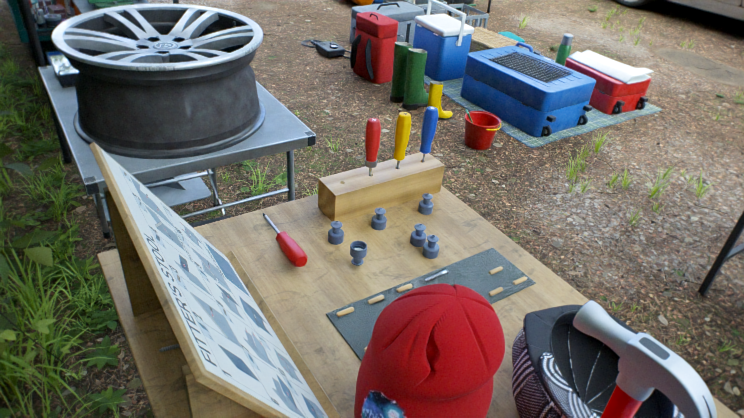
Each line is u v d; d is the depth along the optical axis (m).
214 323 0.587
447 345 0.628
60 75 1.639
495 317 0.692
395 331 0.650
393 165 1.179
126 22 1.510
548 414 0.684
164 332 0.842
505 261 1.048
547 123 3.204
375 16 3.639
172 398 0.748
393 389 0.644
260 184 2.496
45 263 1.100
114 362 1.682
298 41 4.310
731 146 3.363
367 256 1.031
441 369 0.622
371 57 3.655
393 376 0.637
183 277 0.618
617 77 3.533
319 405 0.729
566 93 3.159
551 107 3.143
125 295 0.898
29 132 2.779
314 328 0.873
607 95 3.560
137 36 1.481
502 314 0.934
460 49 3.786
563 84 3.190
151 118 1.329
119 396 1.587
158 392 0.754
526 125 3.254
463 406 0.661
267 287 0.941
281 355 0.756
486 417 0.764
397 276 0.991
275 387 0.607
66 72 1.720
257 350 0.661
